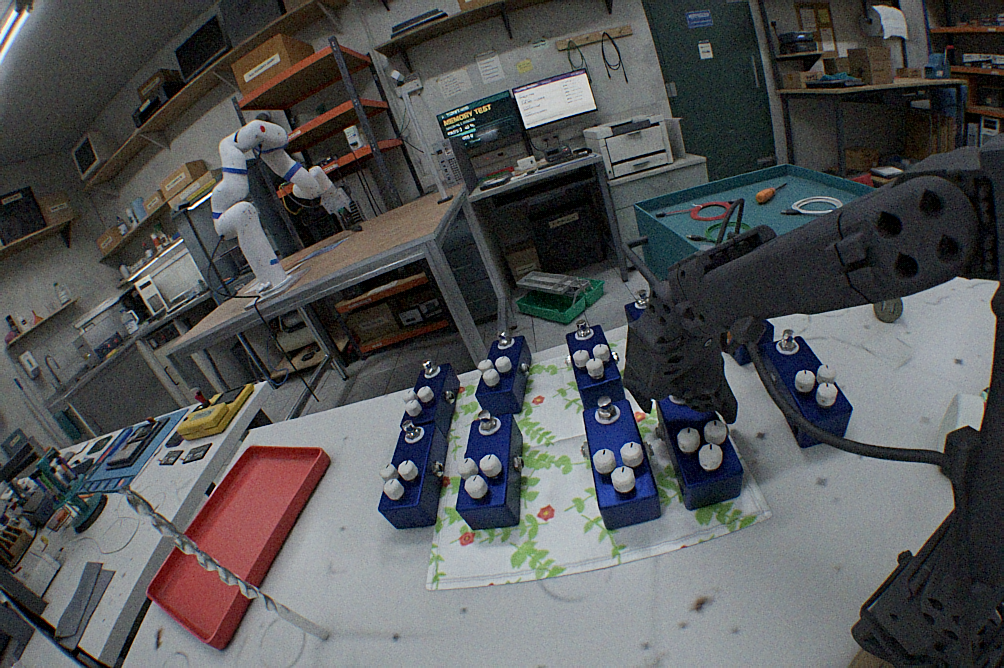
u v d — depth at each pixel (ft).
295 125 7.388
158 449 2.029
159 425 2.379
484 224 7.486
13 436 3.824
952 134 5.839
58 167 6.083
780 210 2.154
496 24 6.792
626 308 1.455
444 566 0.860
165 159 7.344
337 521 1.084
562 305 7.343
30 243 5.111
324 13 6.222
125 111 6.463
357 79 7.145
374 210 7.693
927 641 0.185
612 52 7.144
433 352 7.466
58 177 6.111
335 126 7.212
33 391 4.833
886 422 0.728
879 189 0.286
